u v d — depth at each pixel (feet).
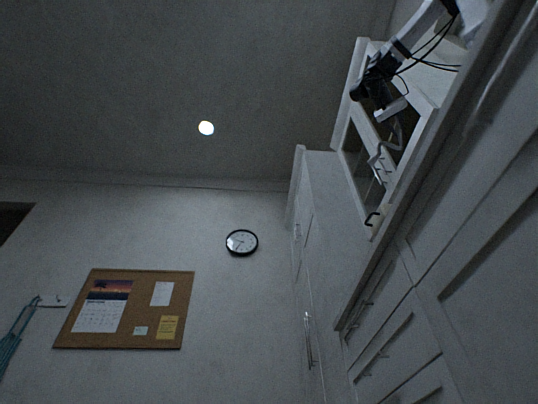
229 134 9.650
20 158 10.093
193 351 6.631
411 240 2.363
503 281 1.502
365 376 3.140
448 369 1.851
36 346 6.438
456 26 5.375
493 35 1.544
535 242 1.344
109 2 7.118
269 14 7.367
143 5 7.176
